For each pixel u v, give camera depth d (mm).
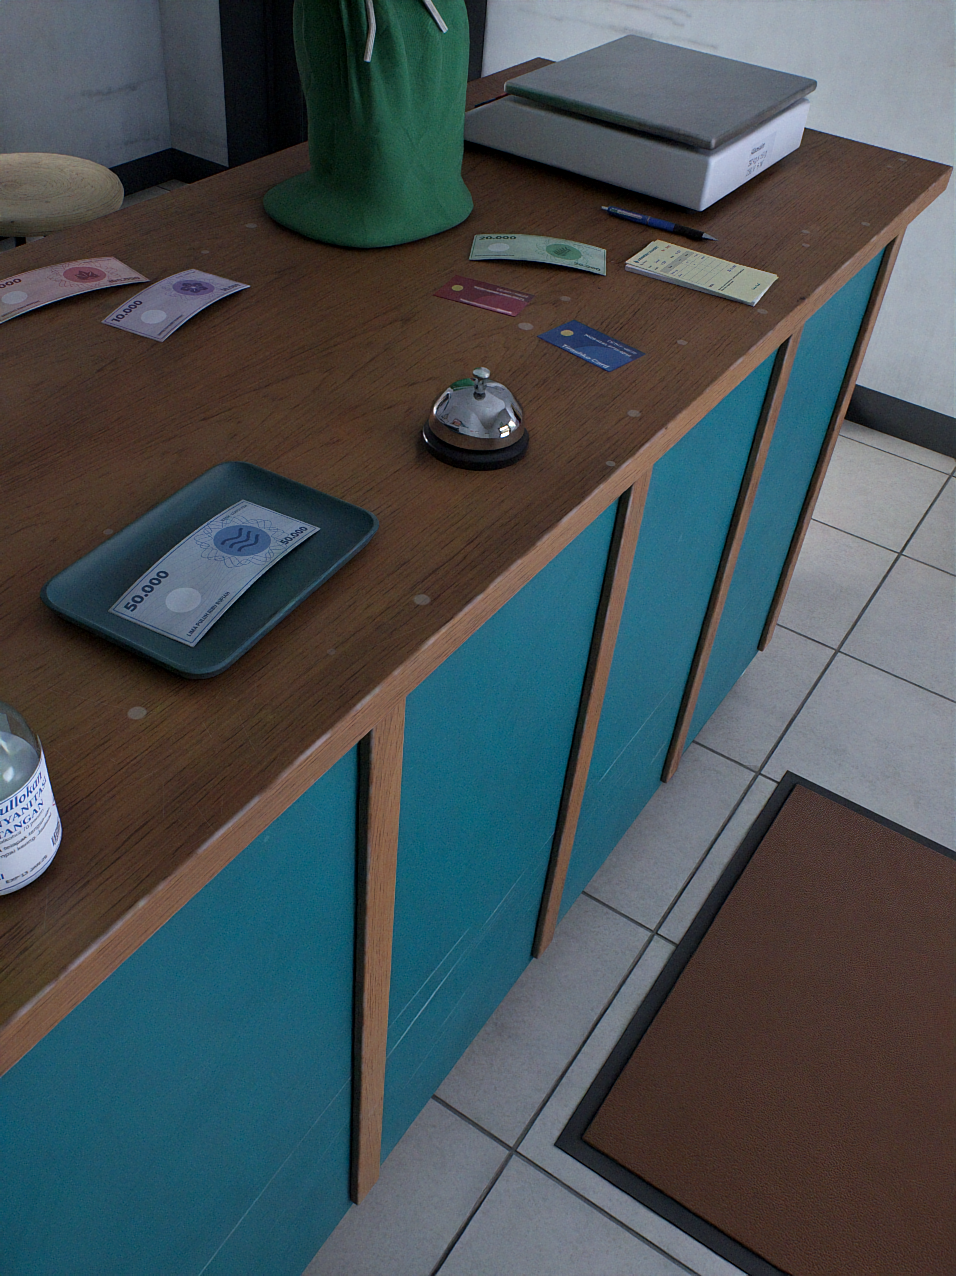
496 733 1047
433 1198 1406
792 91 1407
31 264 1099
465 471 890
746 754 2016
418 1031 1238
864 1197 1439
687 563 1380
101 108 3444
